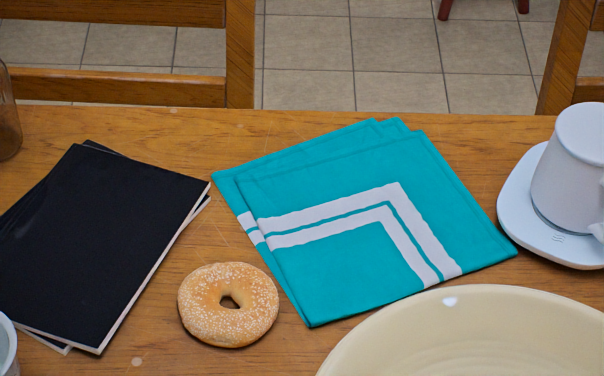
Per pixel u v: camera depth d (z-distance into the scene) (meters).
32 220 0.914
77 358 0.828
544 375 0.787
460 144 1.023
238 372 0.825
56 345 0.826
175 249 0.912
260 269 0.900
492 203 0.968
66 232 0.904
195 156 0.995
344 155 0.999
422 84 2.251
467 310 0.785
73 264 0.879
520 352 0.792
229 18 1.178
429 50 2.335
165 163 0.987
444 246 0.922
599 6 1.190
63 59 2.259
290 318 0.865
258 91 2.211
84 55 2.271
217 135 1.017
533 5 2.475
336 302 0.871
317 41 2.341
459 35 2.379
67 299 0.852
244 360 0.833
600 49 2.365
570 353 0.782
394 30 2.382
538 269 0.914
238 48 1.204
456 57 2.322
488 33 2.389
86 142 0.996
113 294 0.856
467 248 0.921
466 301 0.782
